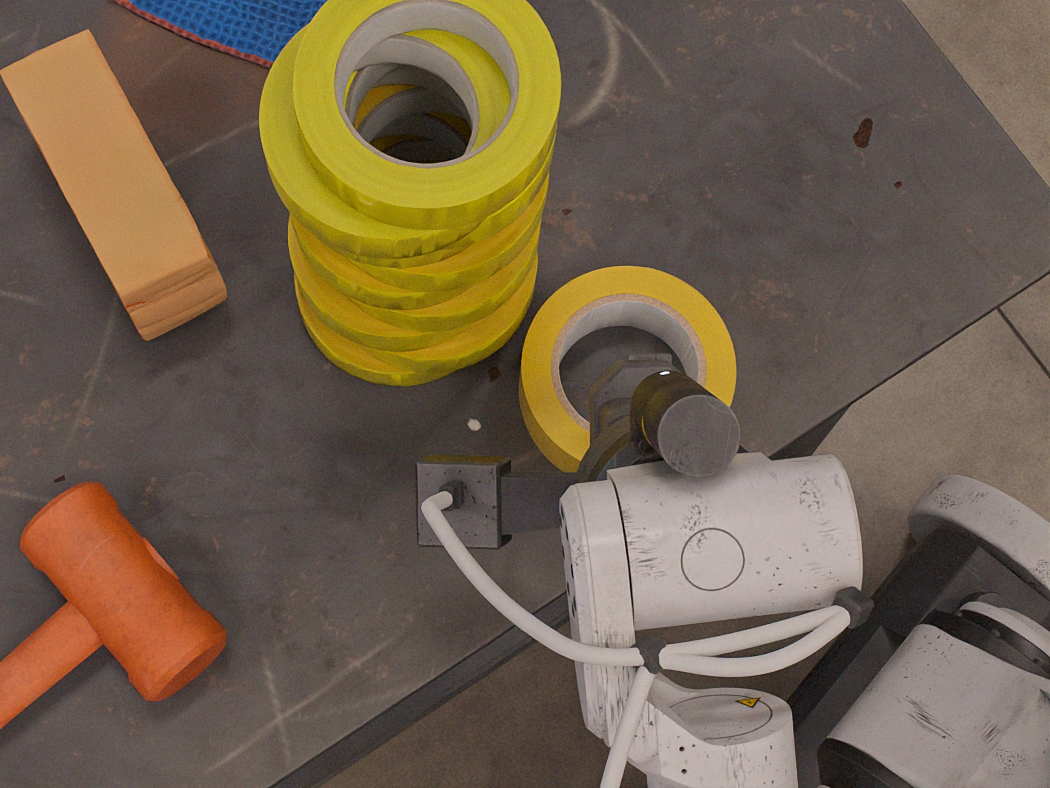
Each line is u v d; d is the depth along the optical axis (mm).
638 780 1950
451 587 1140
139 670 1082
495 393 1171
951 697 1358
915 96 1222
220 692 1124
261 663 1128
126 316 1184
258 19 1231
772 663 834
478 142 925
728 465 880
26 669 1095
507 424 1166
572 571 854
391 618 1135
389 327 1088
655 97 1222
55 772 1112
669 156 1212
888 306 1186
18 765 1113
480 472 974
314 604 1137
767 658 835
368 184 888
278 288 1189
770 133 1216
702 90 1223
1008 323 2077
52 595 1139
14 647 1131
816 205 1203
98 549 1094
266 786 1110
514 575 1142
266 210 1202
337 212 916
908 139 1215
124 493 1155
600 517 852
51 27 1235
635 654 843
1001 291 1188
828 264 1193
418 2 912
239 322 1183
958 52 2161
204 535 1148
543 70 903
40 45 1232
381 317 1081
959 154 1212
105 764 1113
